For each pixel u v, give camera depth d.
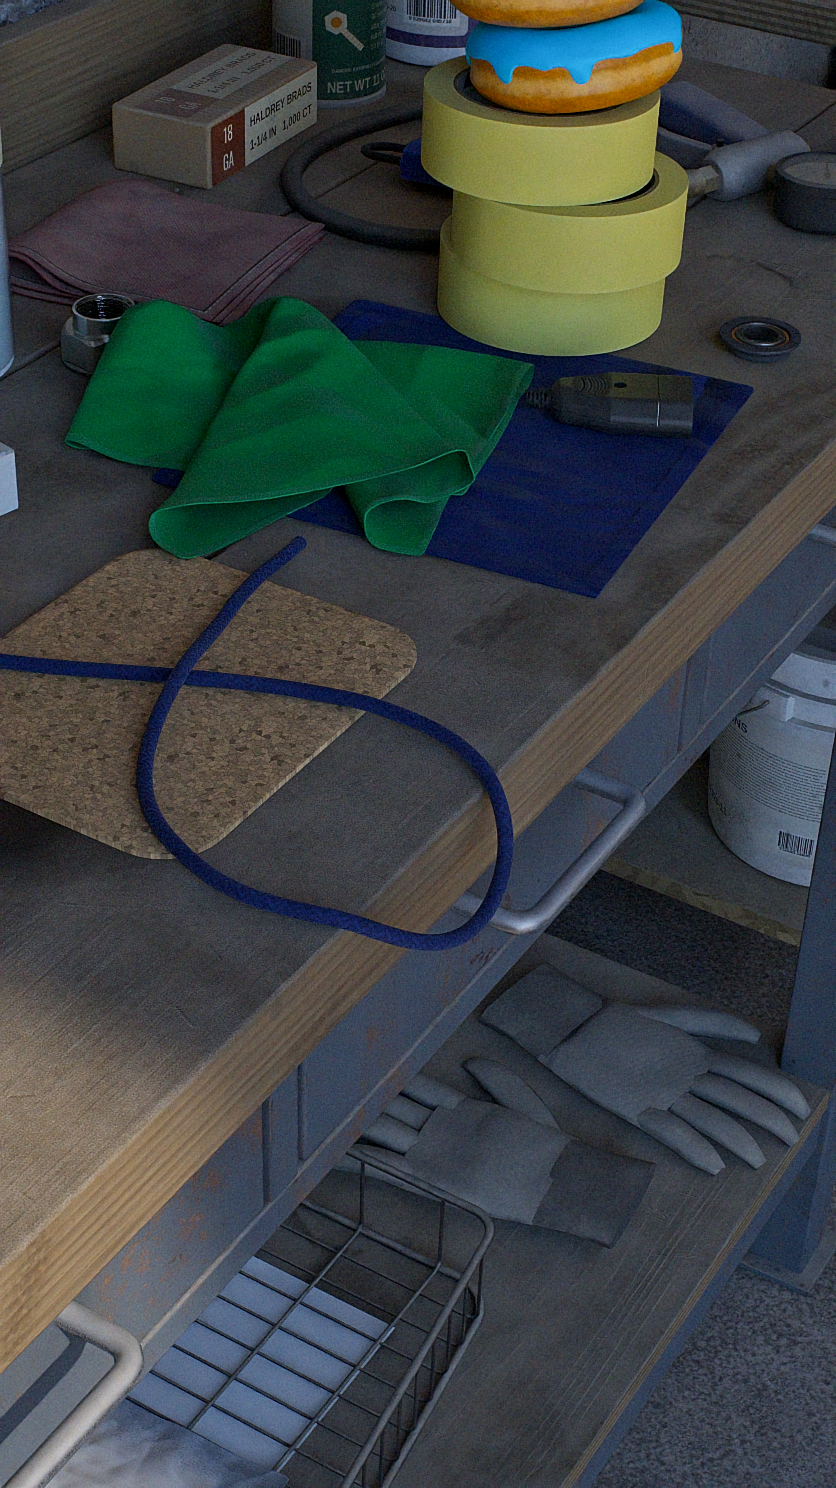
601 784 0.974
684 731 1.089
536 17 0.973
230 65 1.251
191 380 0.995
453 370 1.019
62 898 0.730
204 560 0.893
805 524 0.998
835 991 1.591
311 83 1.261
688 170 1.189
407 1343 1.444
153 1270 0.786
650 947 2.068
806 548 1.161
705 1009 1.684
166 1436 1.372
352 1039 0.868
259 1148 0.828
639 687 0.883
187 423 0.978
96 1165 0.637
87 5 1.225
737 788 1.843
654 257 1.024
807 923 1.574
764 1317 1.725
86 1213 0.636
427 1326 1.455
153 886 0.736
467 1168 1.541
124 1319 0.779
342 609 0.868
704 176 1.187
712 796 1.896
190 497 0.906
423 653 0.850
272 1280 1.481
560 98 0.982
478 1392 1.414
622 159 1.008
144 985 0.698
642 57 0.981
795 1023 1.626
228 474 0.924
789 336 1.063
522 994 1.684
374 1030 0.884
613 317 1.045
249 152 1.223
